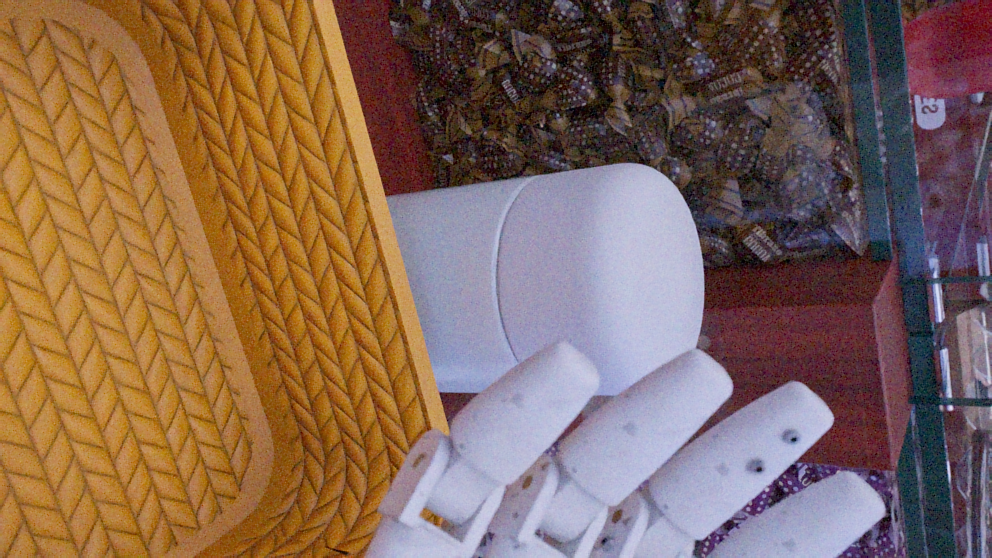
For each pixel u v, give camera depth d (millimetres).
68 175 209
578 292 199
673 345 217
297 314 233
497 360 224
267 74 209
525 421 114
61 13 210
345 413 238
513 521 128
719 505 130
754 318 277
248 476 251
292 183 218
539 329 209
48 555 200
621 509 139
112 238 218
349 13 366
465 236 225
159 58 225
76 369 209
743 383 289
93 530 210
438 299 228
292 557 225
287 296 233
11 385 195
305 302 230
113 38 221
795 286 287
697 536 133
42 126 205
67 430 206
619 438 122
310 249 223
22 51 202
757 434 126
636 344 203
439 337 232
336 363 233
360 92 370
